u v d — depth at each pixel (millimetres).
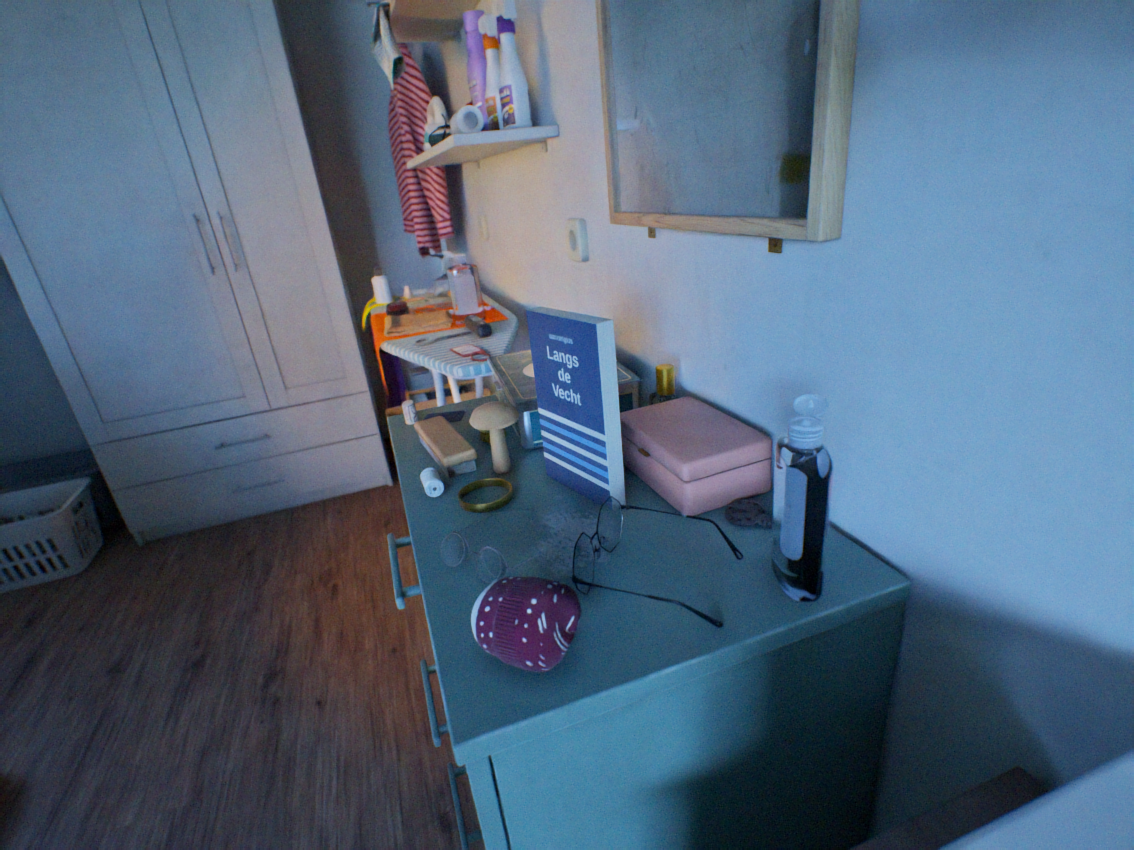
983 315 437
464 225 2325
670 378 844
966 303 447
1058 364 396
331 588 1965
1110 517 387
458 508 747
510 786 467
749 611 524
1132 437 365
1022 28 372
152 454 2236
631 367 1076
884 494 567
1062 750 454
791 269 620
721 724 526
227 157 1997
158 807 1296
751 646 496
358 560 2100
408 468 871
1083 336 378
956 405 474
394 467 2786
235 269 2074
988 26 391
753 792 580
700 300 803
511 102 1126
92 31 1782
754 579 563
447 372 1155
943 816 445
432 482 771
